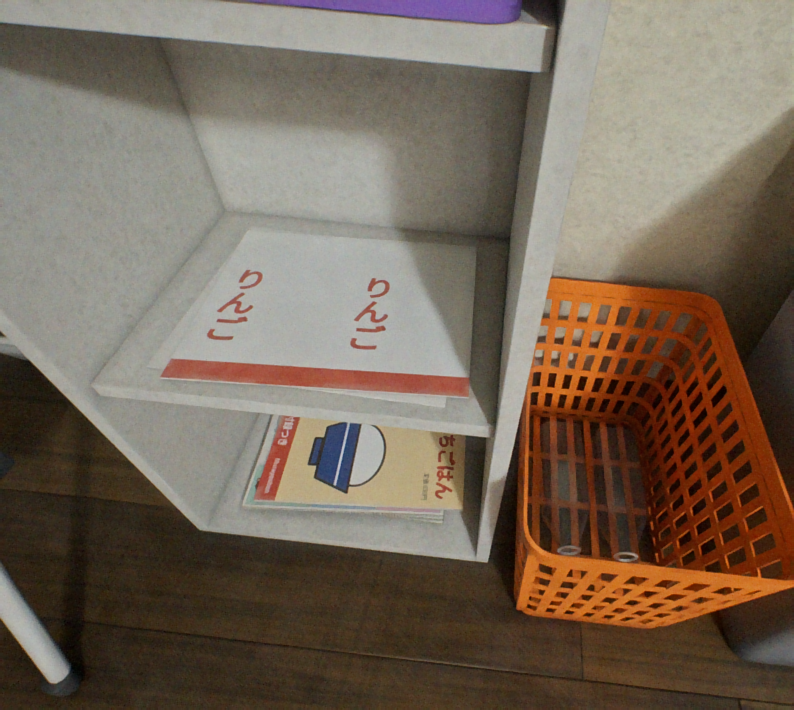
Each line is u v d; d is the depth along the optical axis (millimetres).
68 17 206
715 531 530
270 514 657
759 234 579
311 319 485
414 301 510
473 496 690
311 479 664
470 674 564
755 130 491
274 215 606
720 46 439
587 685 563
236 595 605
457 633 591
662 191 549
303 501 643
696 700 560
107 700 530
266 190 580
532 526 680
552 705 549
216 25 204
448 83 472
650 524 688
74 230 394
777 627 502
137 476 700
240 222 592
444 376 446
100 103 406
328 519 657
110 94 415
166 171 494
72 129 382
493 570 642
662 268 629
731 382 543
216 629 580
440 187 557
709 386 794
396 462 688
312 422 724
